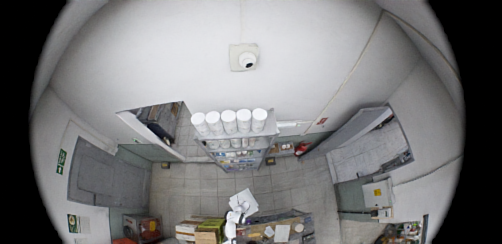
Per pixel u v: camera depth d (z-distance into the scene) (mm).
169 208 2076
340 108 1217
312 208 2149
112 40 338
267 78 821
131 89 699
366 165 2562
